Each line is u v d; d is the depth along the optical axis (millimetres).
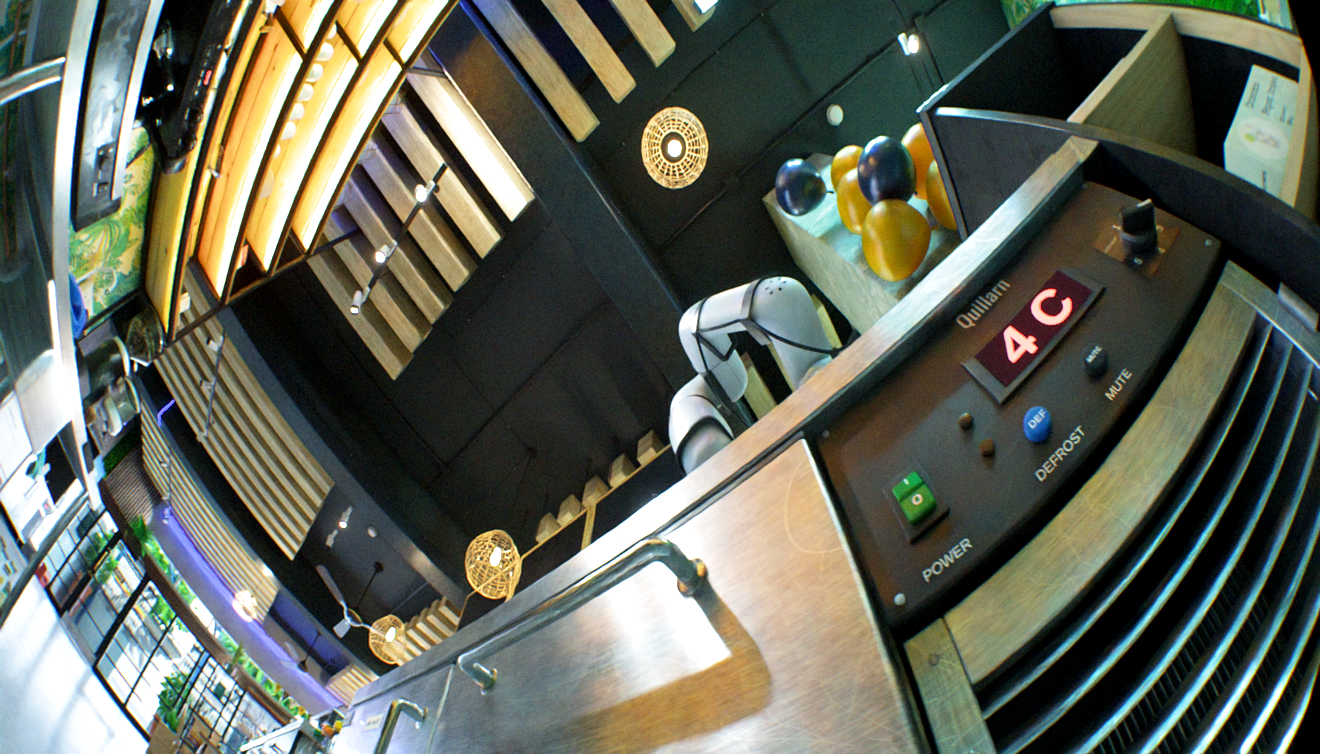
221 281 1320
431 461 3474
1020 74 422
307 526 3568
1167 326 111
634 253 2207
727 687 219
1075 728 320
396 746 422
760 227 2594
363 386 3204
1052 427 165
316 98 1341
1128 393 126
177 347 2779
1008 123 323
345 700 5534
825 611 207
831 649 190
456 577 3426
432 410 3259
